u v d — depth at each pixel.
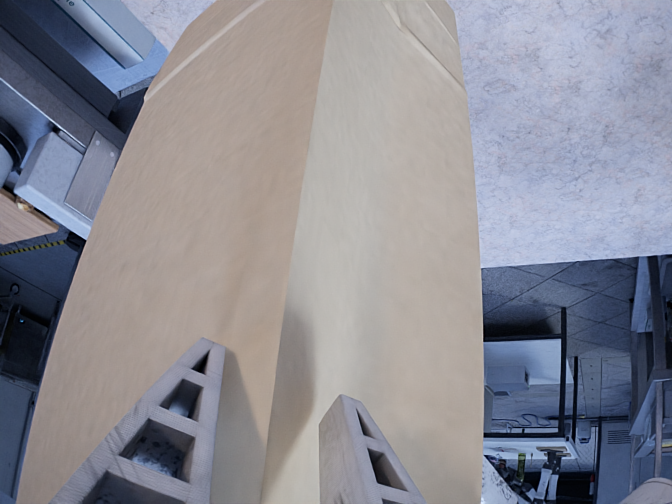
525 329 3.752
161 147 0.169
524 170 0.846
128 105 0.920
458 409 0.127
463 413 0.127
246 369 0.083
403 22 0.185
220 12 0.214
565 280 2.912
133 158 0.188
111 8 0.866
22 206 0.892
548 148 0.782
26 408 6.248
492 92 0.696
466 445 0.123
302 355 0.091
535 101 0.694
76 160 0.726
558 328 3.646
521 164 0.833
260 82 0.137
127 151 0.201
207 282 0.104
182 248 0.120
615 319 3.345
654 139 0.702
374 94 0.152
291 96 0.119
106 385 0.116
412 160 0.159
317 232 0.104
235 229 0.106
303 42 0.131
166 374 0.069
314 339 0.098
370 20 0.160
